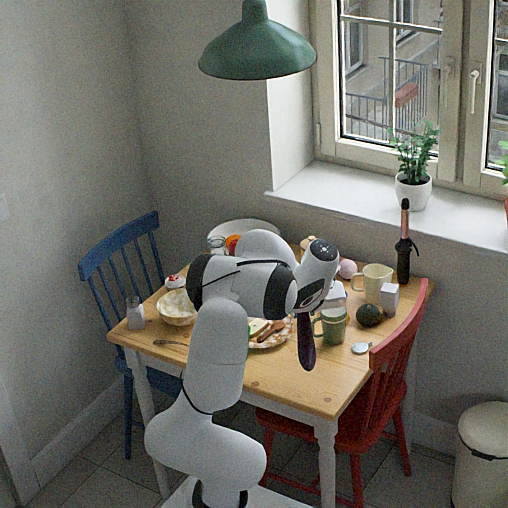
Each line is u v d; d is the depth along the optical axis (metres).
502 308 2.654
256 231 1.718
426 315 2.822
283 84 2.714
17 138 2.485
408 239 2.565
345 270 2.667
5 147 2.451
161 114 2.909
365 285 2.566
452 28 2.480
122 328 2.541
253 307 1.630
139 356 2.571
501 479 2.663
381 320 2.530
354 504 2.666
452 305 2.746
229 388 1.595
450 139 2.700
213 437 1.619
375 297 2.572
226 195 2.969
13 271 2.634
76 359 3.040
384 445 3.151
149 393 2.674
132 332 2.523
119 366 2.856
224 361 1.575
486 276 2.619
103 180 2.905
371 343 2.431
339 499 2.693
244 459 1.589
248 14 2.035
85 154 2.784
